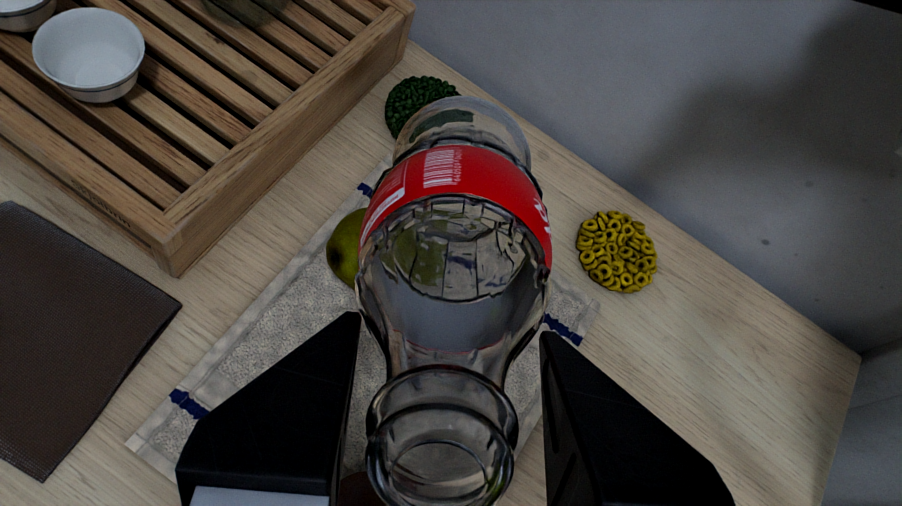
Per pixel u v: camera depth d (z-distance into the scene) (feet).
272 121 1.416
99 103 1.356
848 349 1.817
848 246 1.632
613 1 1.503
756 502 1.551
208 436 0.377
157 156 1.339
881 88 1.311
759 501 1.554
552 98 1.820
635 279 1.696
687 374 1.652
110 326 1.292
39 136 1.269
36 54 1.239
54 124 1.312
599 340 1.630
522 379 1.520
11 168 1.441
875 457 2.190
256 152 1.376
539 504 1.421
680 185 1.794
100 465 1.242
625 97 1.681
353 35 1.609
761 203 1.686
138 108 1.377
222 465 0.359
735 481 1.561
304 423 0.400
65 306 1.286
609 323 1.658
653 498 0.379
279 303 1.452
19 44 1.367
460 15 1.784
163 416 1.295
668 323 1.703
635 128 1.737
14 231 1.295
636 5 1.479
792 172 1.569
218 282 1.451
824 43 1.311
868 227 1.561
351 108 1.729
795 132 1.489
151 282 1.414
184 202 1.287
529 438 1.479
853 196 1.524
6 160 1.445
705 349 1.698
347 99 1.656
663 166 1.778
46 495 1.199
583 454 0.410
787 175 1.583
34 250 1.294
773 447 1.626
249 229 1.522
